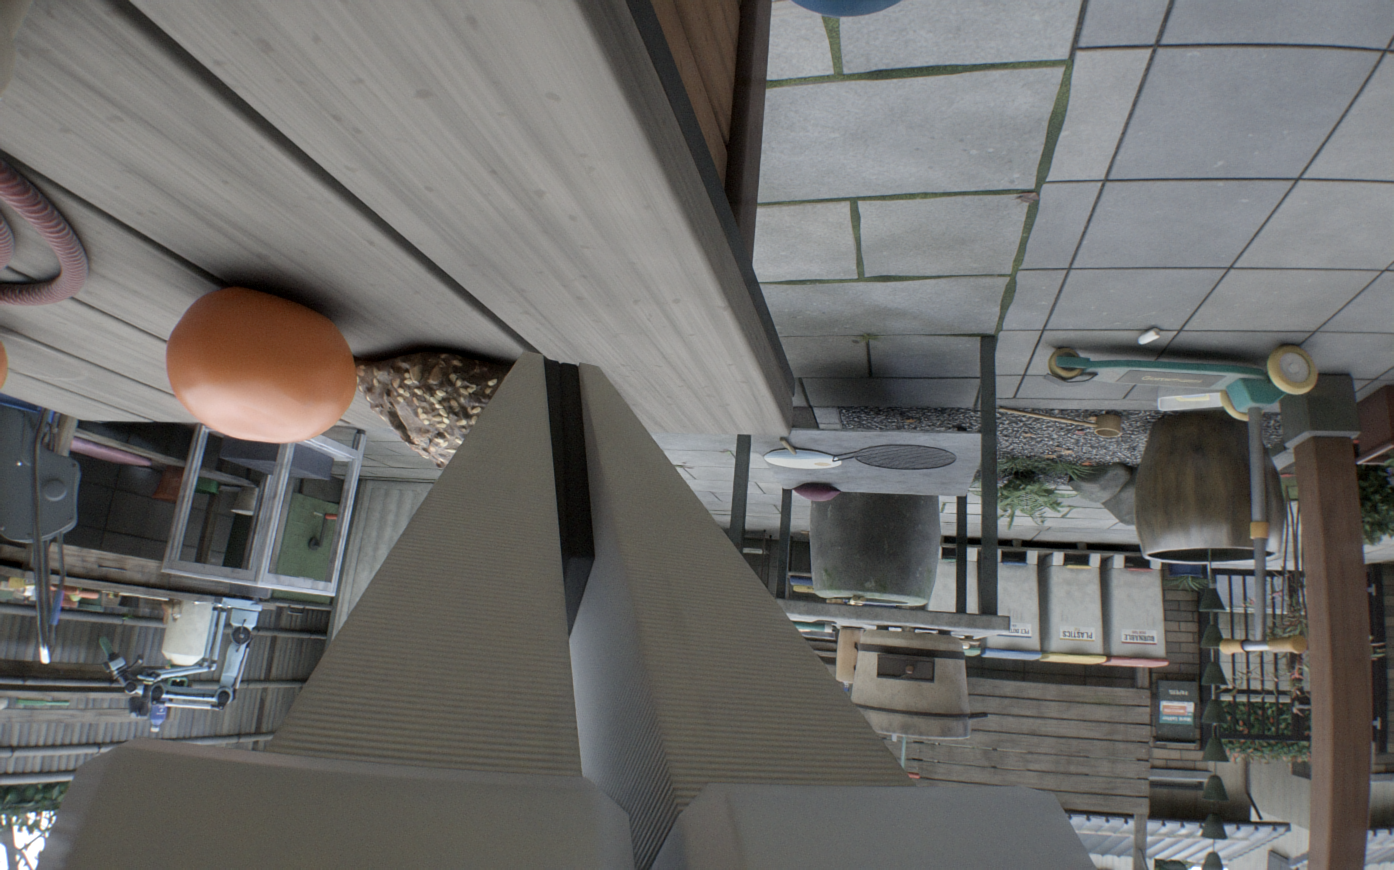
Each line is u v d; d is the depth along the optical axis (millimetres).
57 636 3087
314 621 4700
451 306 273
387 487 4691
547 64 148
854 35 925
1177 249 1299
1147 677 4569
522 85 155
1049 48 899
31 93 162
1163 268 1371
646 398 359
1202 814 10313
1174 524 2013
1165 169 1091
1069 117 1015
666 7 269
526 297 259
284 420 268
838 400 2328
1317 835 1505
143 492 3510
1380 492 2060
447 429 322
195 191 206
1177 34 840
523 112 163
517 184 191
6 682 2828
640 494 57
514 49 144
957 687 1640
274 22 140
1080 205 1214
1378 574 4329
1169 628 4680
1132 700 4543
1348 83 850
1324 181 1048
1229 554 2183
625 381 337
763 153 1182
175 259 255
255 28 142
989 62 938
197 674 3832
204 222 224
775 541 5675
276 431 278
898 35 915
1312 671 1633
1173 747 4475
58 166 195
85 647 3218
